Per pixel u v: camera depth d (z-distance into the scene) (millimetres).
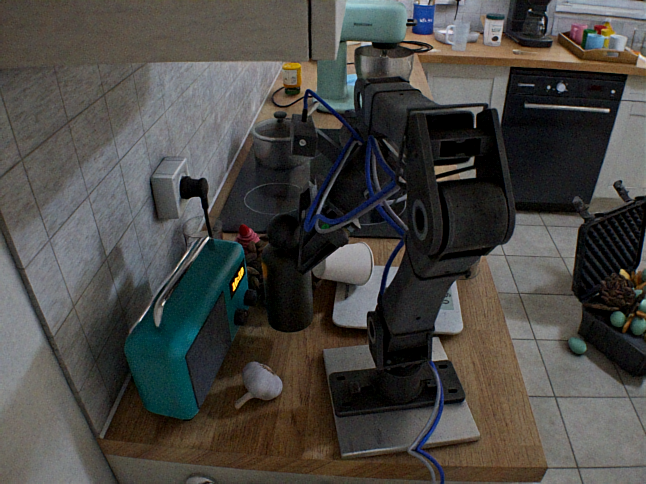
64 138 568
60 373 589
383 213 556
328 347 818
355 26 1563
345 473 665
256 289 898
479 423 690
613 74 2364
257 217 1139
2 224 472
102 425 678
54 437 573
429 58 2364
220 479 702
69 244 590
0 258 476
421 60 2373
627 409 1736
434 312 603
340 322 840
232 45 361
